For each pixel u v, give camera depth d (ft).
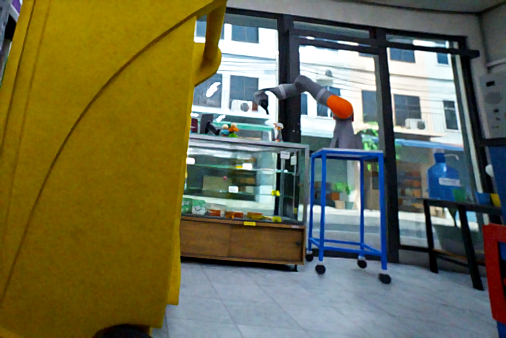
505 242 4.836
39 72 3.112
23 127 2.989
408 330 4.336
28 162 2.904
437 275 7.845
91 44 3.091
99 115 2.964
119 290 2.554
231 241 7.290
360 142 7.835
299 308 4.752
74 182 2.848
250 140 7.760
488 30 10.131
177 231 3.732
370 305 5.113
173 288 3.151
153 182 2.737
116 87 3.004
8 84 3.082
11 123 2.973
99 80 2.984
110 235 2.683
